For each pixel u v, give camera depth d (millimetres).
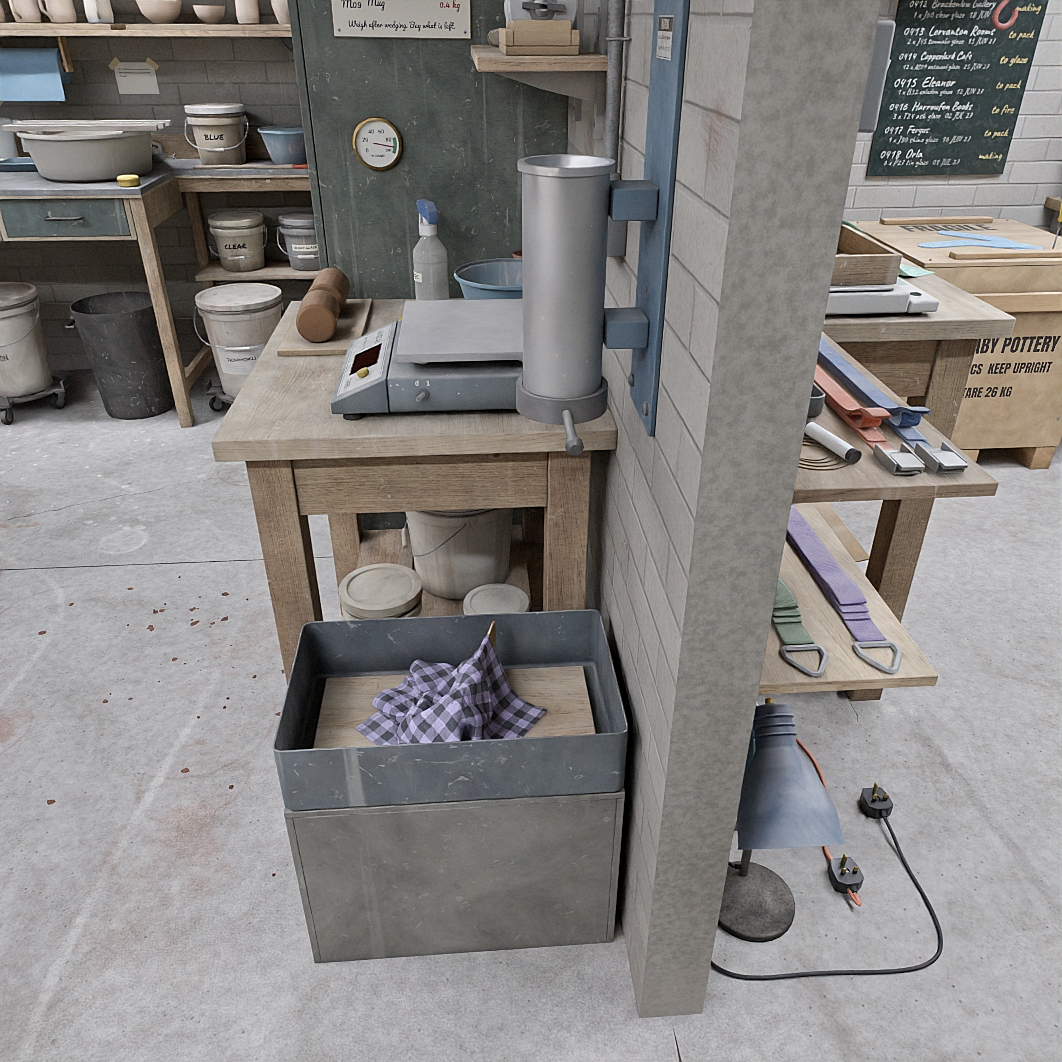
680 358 935
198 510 2752
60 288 3662
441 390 1348
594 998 1388
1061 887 1567
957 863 1610
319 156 1818
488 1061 1304
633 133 1142
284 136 3206
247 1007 1375
